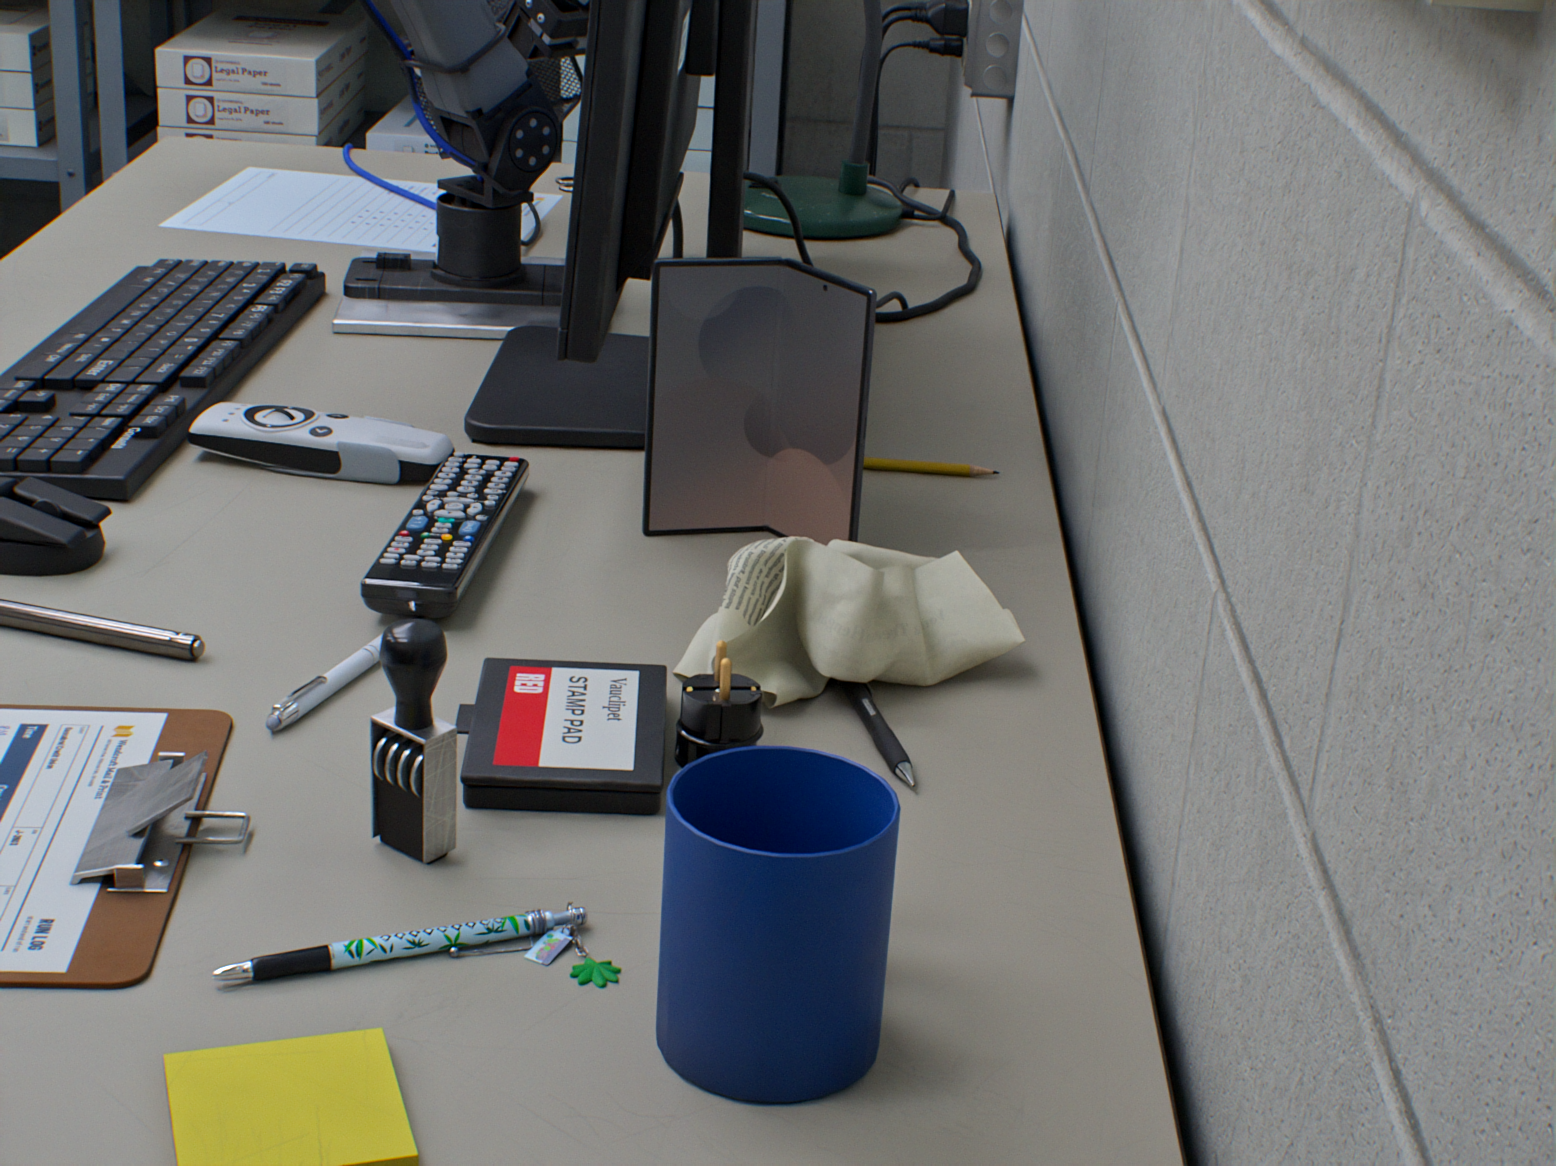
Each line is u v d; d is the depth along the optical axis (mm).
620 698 1075
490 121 1628
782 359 1280
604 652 1161
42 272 1710
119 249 1778
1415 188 636
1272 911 756
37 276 1700
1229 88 955
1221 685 877
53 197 3695
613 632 1184
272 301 1596
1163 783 998
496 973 889
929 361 1640
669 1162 788
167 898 918
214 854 957
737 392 1285
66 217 1854
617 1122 807
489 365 1572
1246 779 815
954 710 1124
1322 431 732
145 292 1620
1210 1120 837
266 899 928
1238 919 811
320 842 972
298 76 3155
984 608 1157
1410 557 613
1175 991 930
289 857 959
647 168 1296
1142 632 1093
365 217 1908
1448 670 569
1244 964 795
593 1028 859
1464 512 565
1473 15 589
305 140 3187
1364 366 681
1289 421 785
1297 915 718
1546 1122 474
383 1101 797
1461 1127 532
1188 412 1002
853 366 1235
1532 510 512
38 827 962
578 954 902
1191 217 1033
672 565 1270
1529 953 492
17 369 1476
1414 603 606
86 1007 852
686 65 1394
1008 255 2096
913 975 905
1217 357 938
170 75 3162
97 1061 822
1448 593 574
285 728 1065
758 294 1265
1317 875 695
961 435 1498
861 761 1069
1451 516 577
